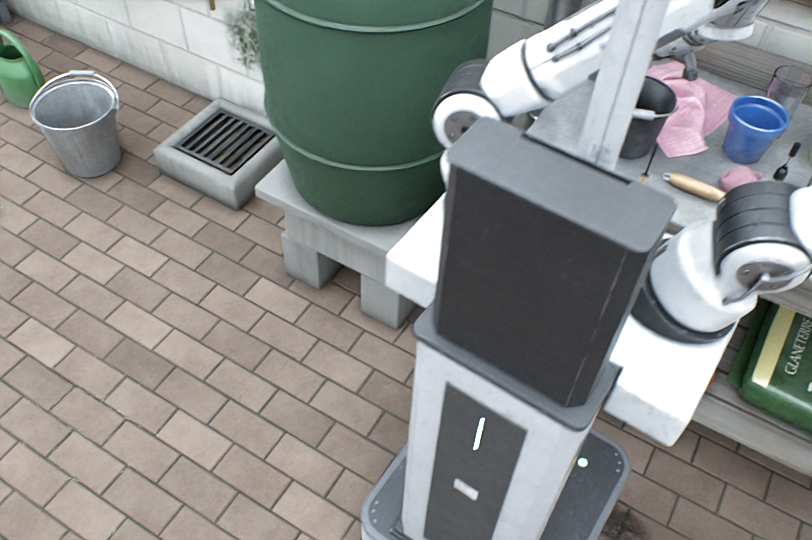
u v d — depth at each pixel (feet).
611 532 6.491
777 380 6.062
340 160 6.058
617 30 2.686
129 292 8.026
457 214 3.000
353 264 7.423
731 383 6.448
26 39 10.934
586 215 2.656
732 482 6.818
